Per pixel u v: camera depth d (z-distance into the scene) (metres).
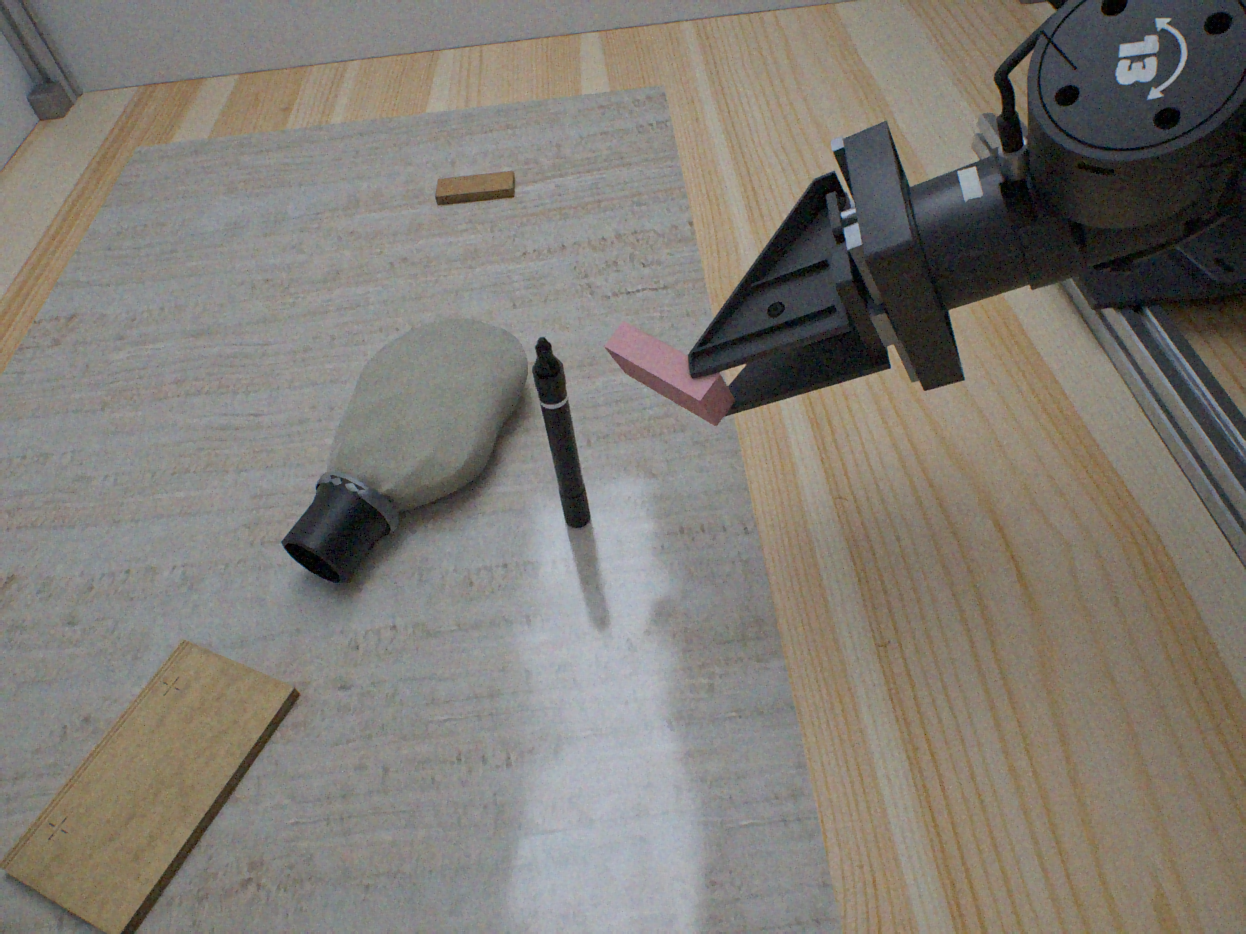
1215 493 0.473
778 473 0.525
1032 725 0.411
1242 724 0.402
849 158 0.345
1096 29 0.254
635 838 0.393
